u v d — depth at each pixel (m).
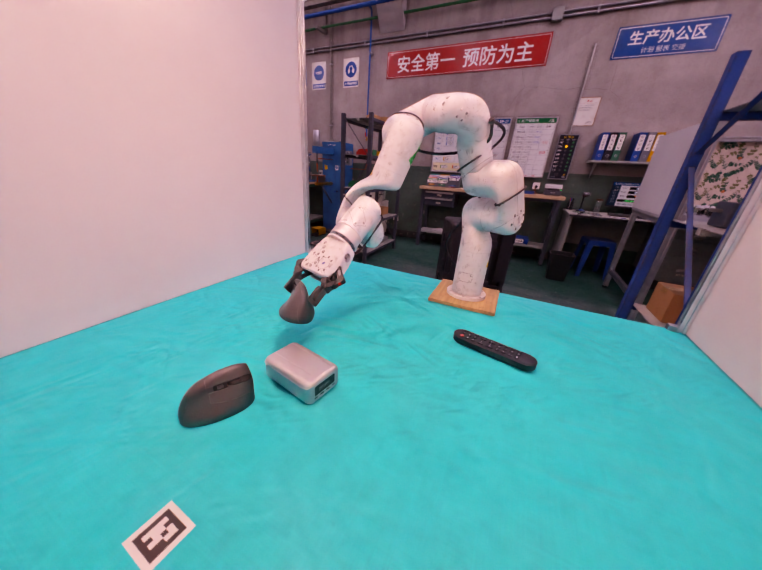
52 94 0.543
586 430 0.471
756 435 0.480
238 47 0.841
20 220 0.542
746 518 0.358
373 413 0.480
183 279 0.849
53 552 0.292
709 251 2.914
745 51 1.038
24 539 0.301
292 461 0.395
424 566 0.298
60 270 0.607
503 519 0.342
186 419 0.431
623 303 1.455
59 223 0.590
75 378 0.518
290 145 1.109
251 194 0.998
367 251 3.594
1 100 0.493
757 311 0.598
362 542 0.314
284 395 0.507
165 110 0.713
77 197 0.605
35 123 0.532
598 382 0.585
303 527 0.324
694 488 0.390
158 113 0.701
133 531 0.312
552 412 0.503
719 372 0.639
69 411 0.452
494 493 0.370
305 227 1.290
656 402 0.540
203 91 0.782
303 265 0.669
